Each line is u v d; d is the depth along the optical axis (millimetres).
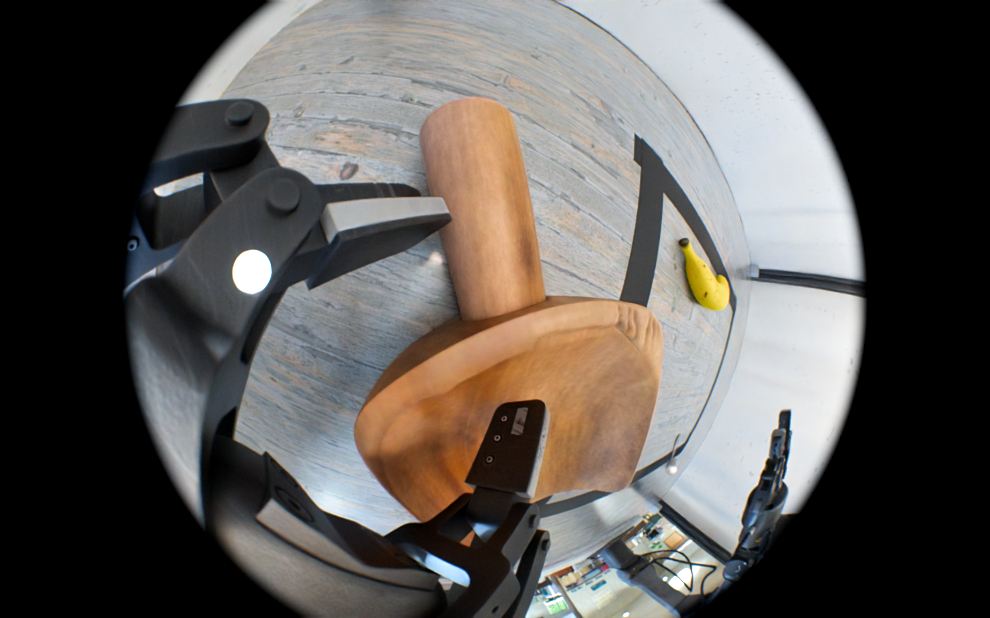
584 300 63
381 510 98
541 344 61
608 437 103
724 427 368
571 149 108
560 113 103
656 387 73
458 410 68
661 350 69
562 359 74
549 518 157
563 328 60
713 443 378
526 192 61
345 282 83
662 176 138
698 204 169
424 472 64
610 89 114
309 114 59
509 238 58
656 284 144
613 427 98
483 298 62
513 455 55
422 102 80
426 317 96
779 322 260
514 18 78
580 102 106
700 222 171
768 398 229
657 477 266
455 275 66
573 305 60
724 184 226
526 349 58
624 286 130
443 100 83
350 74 60
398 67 69
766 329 317
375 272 87
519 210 58
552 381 88
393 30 56
